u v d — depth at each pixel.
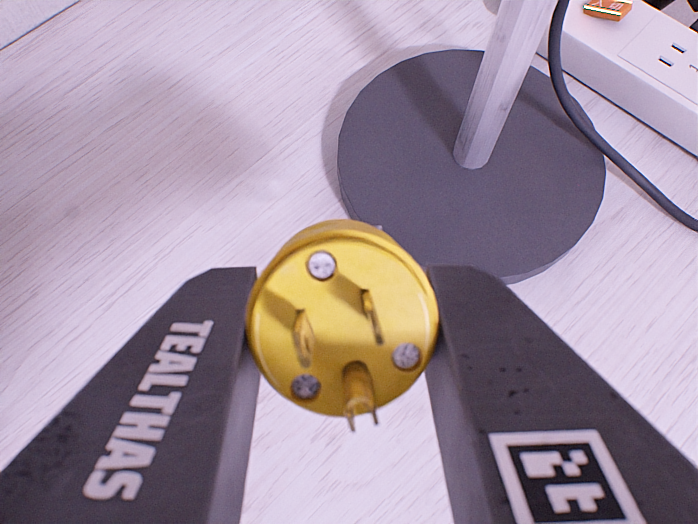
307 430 0.261
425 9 0.356
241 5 0.356
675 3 0.781
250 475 0.253
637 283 0.288
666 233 0.299
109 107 0.327
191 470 0.085
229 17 0.353
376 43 0.346
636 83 0.306
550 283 0.288
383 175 0.293
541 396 0.097
